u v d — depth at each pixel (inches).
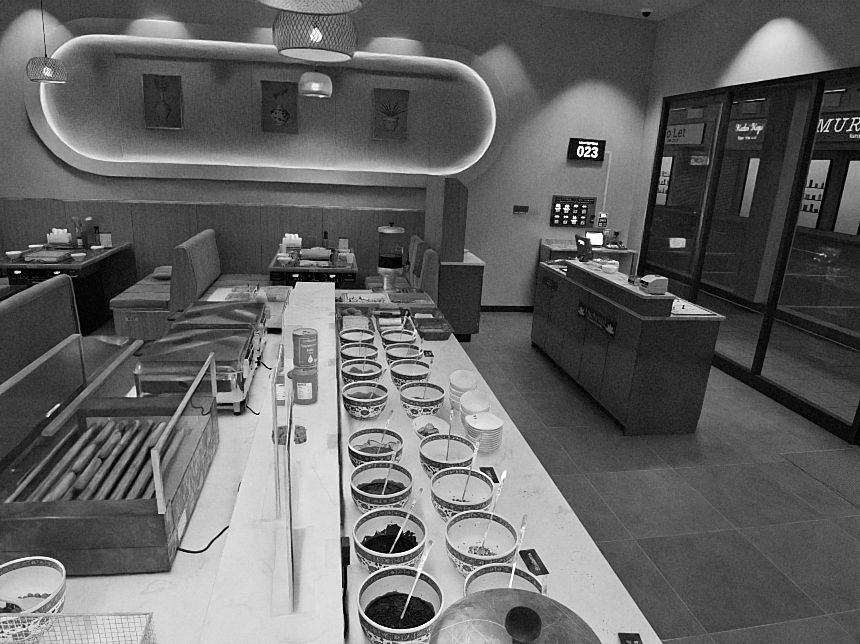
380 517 52.24
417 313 129.59
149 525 45.29
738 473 131.30
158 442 44.68
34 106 204.75
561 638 20.51
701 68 210.20
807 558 101.65
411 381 86.17
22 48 200.50
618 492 121.29
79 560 45.15
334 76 223.05
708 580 95.28
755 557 101.60
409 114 232.51
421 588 44.58
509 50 231.72
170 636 41.10
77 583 45.41
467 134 238.47
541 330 205.30
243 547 40.16
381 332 111.71
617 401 150.06
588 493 120.40
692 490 123.28
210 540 52.03
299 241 232.20
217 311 97.34
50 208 218.18
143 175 219.11
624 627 44.52
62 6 198.86
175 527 48.82
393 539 51.96
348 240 243.19
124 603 43.81
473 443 65.39
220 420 75.68
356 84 225.40
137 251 229.11
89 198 220.45
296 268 193.61
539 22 230.34
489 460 69.53
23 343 122.34
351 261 207.85
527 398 168.64
